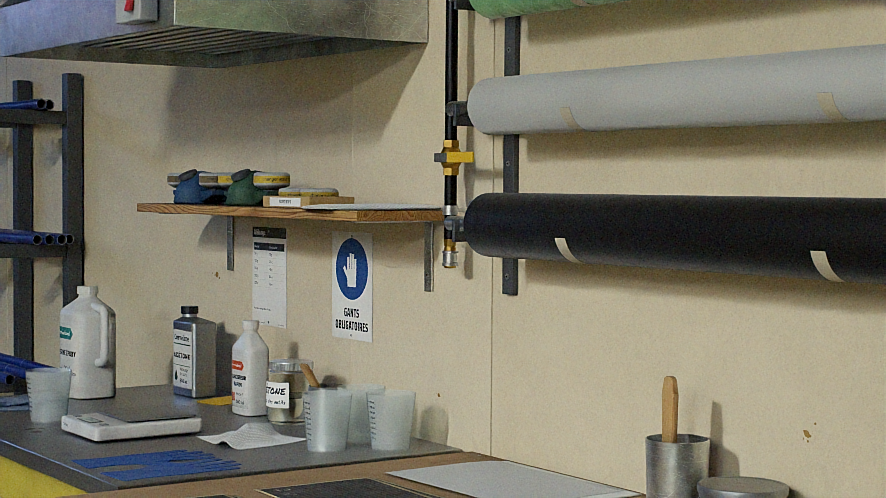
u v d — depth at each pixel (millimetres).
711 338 2302
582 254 2326
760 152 2216
